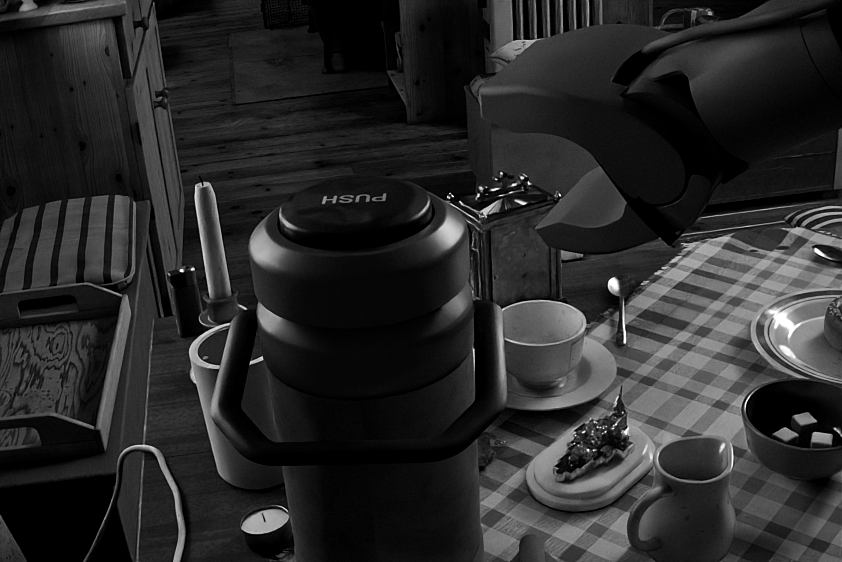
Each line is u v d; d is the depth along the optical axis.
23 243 1.994
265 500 0.871
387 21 4.245
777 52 0.444
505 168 2.940
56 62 2.153
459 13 3.802
